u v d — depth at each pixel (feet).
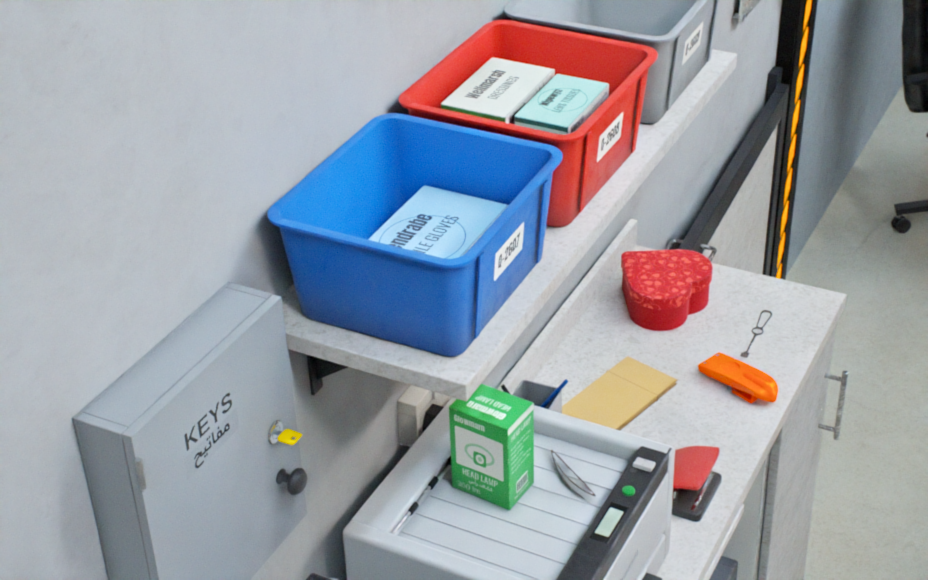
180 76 5.201
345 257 5.669
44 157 4.675
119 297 5.185
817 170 15.104
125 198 5.084
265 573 6.629
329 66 6.088
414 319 5.703
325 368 6.521
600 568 6.552
